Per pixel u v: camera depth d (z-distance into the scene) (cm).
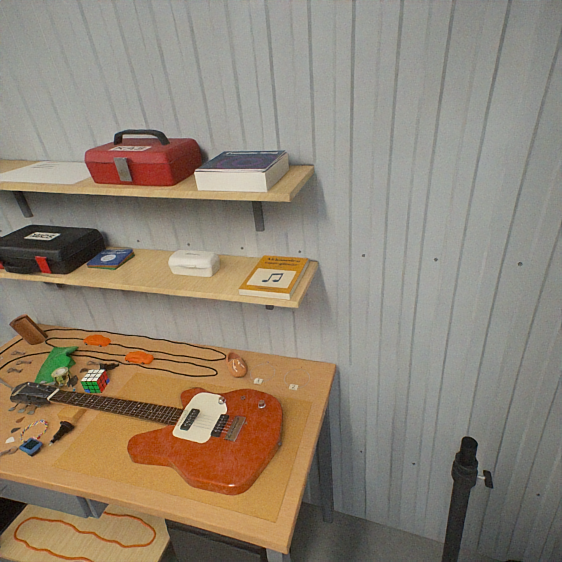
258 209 121.6
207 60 106.3
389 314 128.7
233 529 100.6
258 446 113.6
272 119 108.0
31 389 142.3
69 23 112.9
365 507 183.6
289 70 101.5
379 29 91.9
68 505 125.4
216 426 119.4
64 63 118.4
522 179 98.3
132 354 156.4
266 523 100.9
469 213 105.8
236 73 105.5
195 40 104.8
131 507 110.4
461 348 127.2
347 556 177.0
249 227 127.9
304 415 126.8
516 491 150.0
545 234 102.8
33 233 142.5
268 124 108.9
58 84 122.9
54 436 127.5
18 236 140.9
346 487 180.4
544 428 133.1
